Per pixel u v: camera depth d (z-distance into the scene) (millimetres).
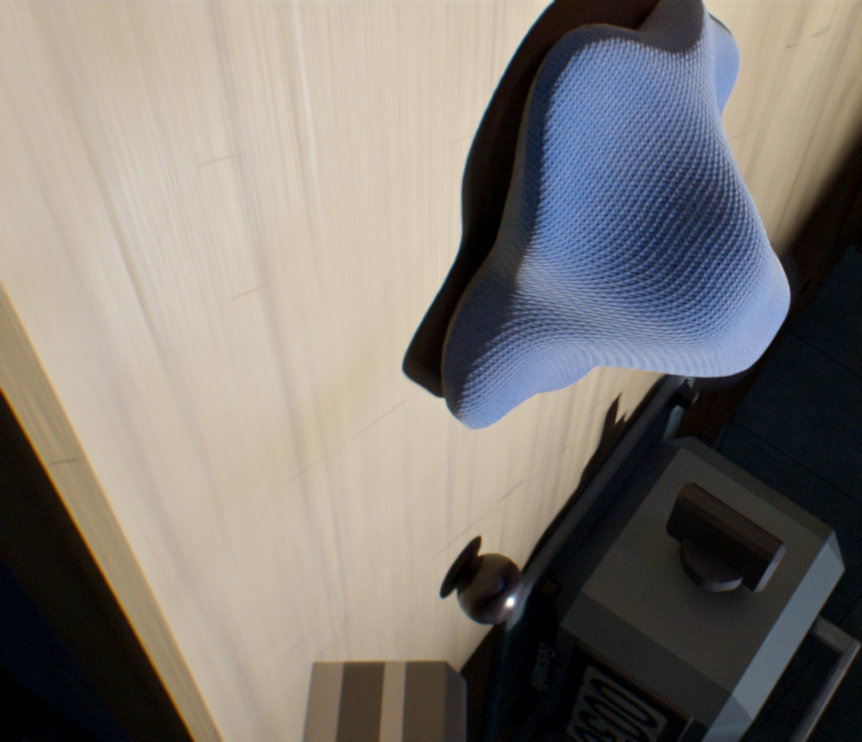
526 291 233
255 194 160
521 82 214
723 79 259
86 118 126
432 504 307
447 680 151
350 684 148
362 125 174
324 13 152
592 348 244
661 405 487
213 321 168
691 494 453
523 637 500
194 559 205
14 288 130
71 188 130
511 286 233
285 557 240
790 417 1400
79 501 169
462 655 444
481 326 237
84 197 132
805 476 1470
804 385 1344
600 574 482
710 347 242
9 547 215
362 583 292
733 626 481
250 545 222
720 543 459
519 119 222
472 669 476
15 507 188
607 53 213
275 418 202
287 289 182
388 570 305
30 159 122
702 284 233
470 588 362
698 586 485
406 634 356
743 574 467
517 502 387
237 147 151
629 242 226
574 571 487
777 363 1342
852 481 1425
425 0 171
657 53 222
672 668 475
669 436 547
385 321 219
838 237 747
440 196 210
